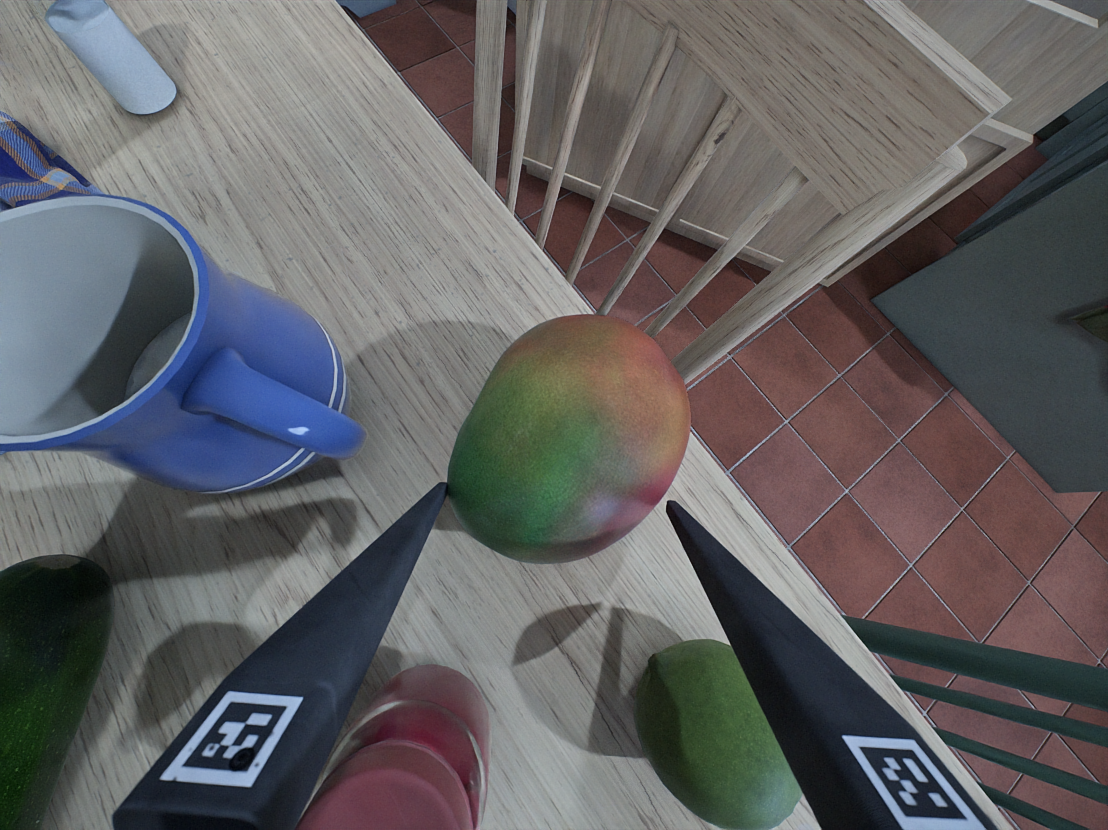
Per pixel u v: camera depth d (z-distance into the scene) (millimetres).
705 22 258
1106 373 868
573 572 214
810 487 1031
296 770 70
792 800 148
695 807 151
